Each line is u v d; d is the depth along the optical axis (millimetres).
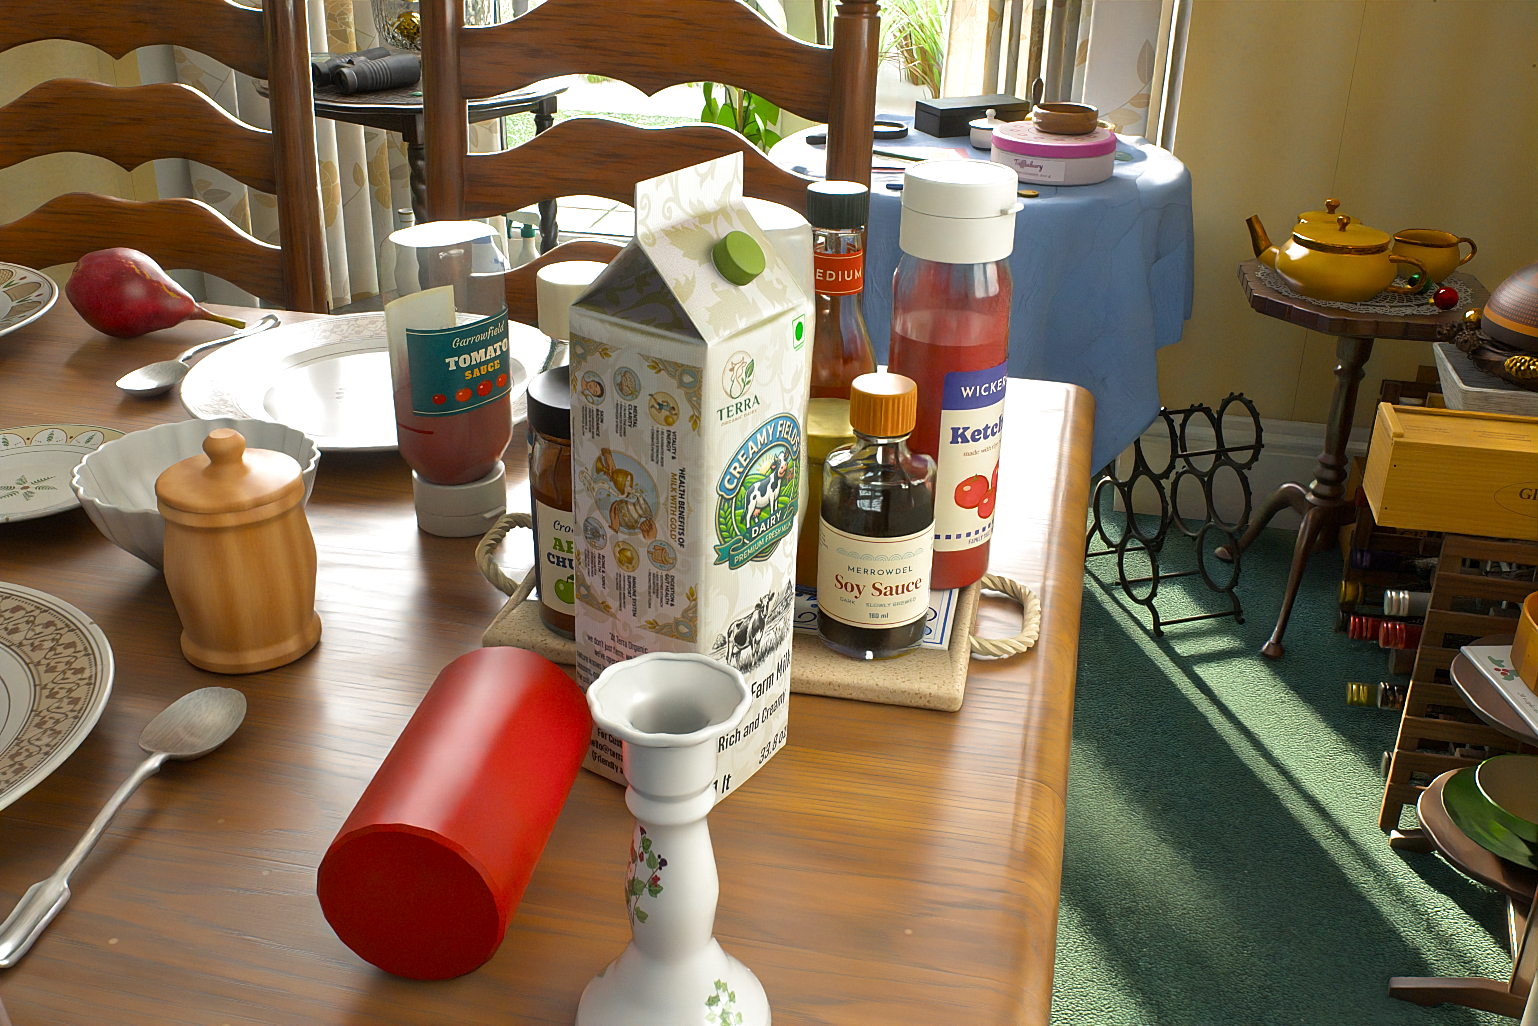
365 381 1073
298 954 567
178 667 746
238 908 589
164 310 1158
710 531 586
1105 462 2161
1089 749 2022
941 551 787
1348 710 2120
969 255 722
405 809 533
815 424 766
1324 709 2121
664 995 508
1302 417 2569
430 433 841
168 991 549
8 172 2755
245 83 2893
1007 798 662
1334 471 2269
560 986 555
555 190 1444
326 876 538
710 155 1402
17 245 1598
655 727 496
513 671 617
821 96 1344
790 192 1384
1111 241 2034
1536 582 1707
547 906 594
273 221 2997
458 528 873
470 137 3437
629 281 581
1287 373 2543
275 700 721
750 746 655
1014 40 3088
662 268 554
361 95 2570
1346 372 2204
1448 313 2050
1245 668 2215
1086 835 1857
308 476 817
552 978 558
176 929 578
